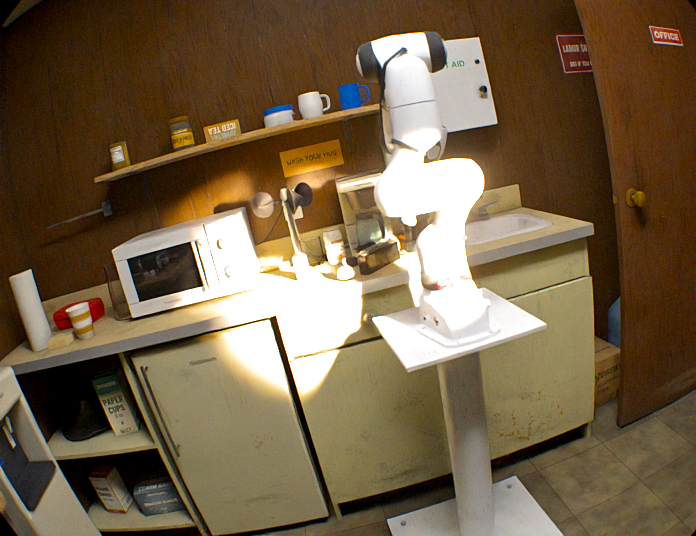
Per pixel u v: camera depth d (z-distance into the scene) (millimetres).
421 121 986
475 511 1255
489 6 1785
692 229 1520
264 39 1716
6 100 1587
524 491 1534
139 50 1653
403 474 1600
